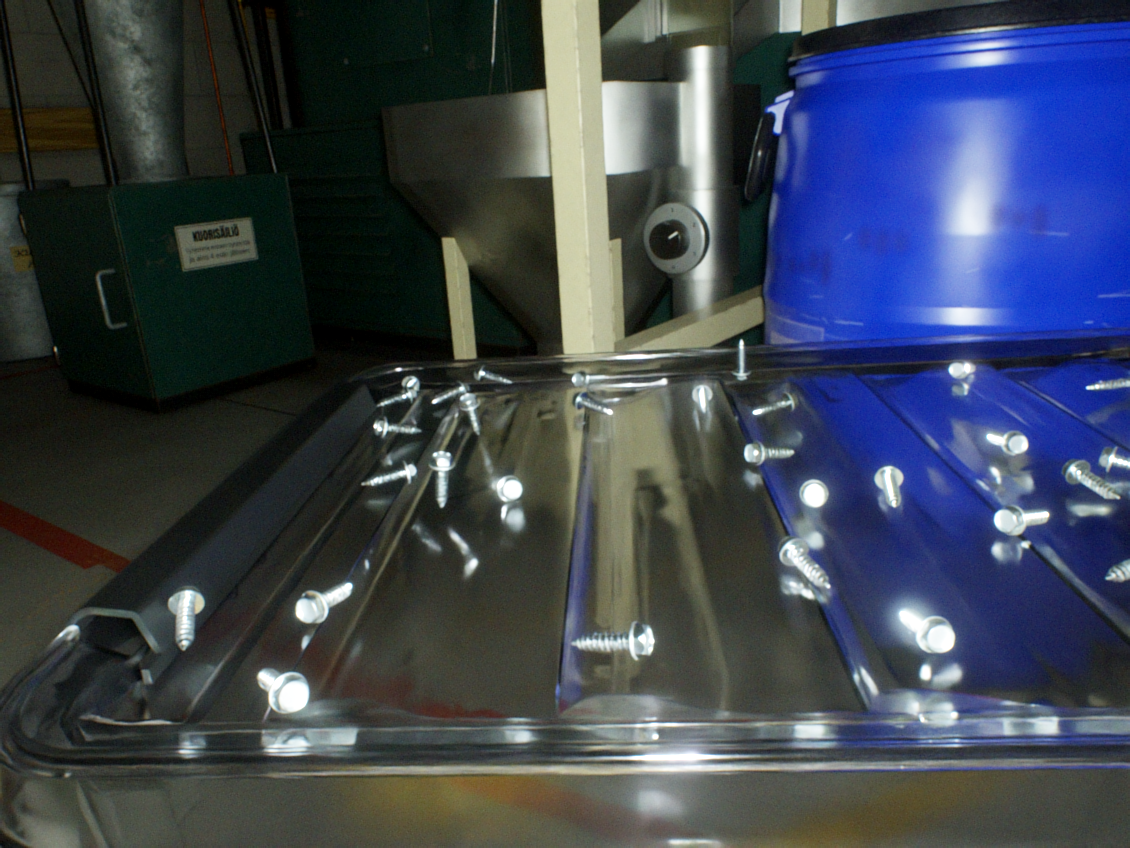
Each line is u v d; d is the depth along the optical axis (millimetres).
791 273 822
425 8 1939
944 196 689
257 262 2120
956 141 678
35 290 2625
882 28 700
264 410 1955
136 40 1920
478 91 1923
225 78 3472
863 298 749
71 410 2063
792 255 816
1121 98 650
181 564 288
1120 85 649
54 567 1244
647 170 998
